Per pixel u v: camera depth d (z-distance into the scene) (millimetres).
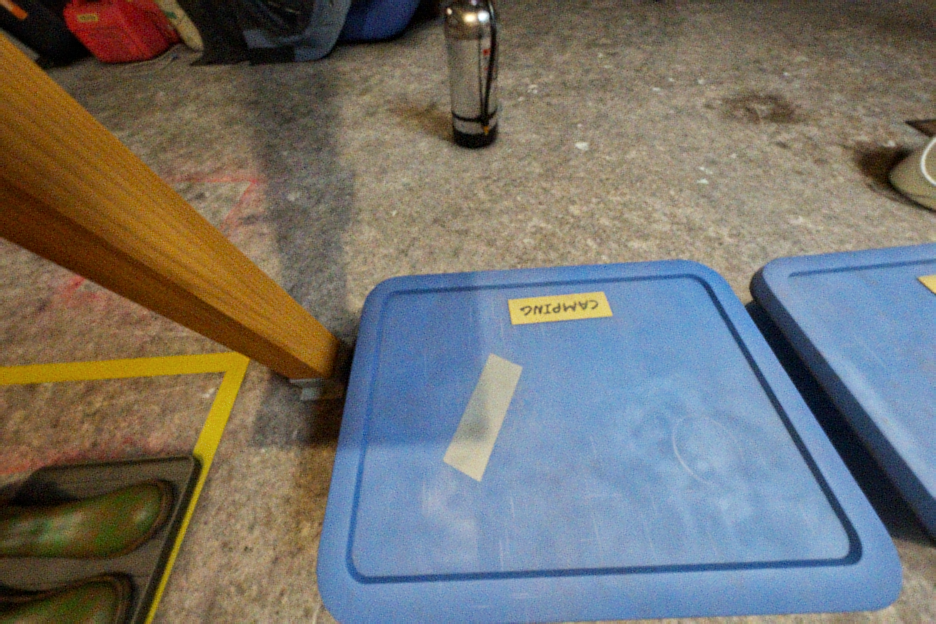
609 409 353
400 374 389
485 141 1119
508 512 304
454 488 317
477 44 863
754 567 268
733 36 1611
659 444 330
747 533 286
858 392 343
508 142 1154
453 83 976
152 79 1674
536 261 824
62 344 751
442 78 1498
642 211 911
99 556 494
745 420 339
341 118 1322
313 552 503
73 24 1684
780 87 1285
